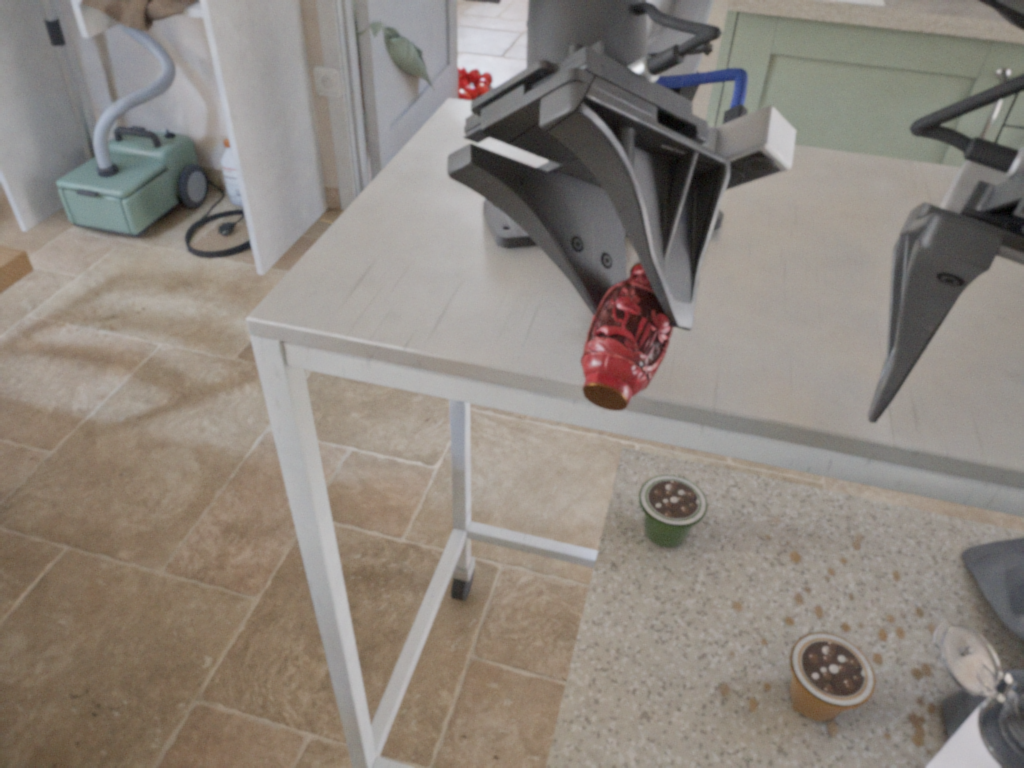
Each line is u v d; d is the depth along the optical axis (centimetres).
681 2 49.2
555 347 53.5
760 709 36.1
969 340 55.6
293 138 228.8
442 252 62.4
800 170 76.2
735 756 34.4
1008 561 41.4
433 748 125.1
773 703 36.3
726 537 43.7
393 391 190.5
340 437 177.9
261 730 126.3
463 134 80.2
